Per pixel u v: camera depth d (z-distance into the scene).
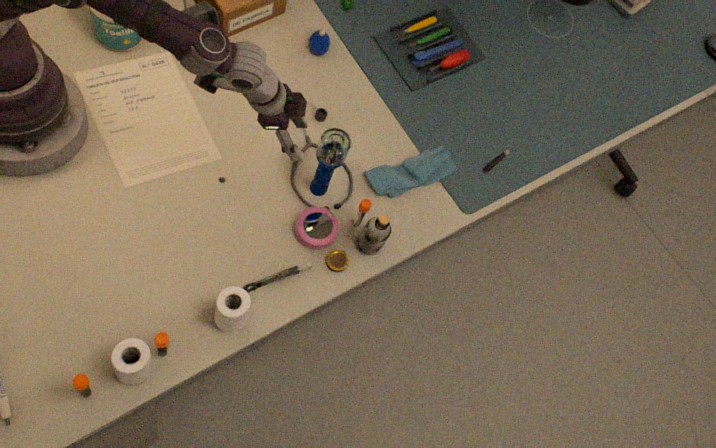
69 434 0.946
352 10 1.329
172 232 1.083
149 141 1.135
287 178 1.162
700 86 1.433
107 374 0.984
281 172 1.164
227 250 1.090
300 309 1.077
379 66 1.291
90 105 1.138
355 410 1.795
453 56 1.303
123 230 1.069
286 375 1.793
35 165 1.050
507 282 2.033
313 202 1.154
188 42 0.763
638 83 1.405
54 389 0.964
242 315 0.980
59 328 0.995
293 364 1.808
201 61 0.772
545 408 1.906
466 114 1.289
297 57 1.263
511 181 1.251
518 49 1.377
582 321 2.034
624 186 2.207
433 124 1.265
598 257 2.132
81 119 1.076
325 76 1.259
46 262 1.027
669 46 1.460
